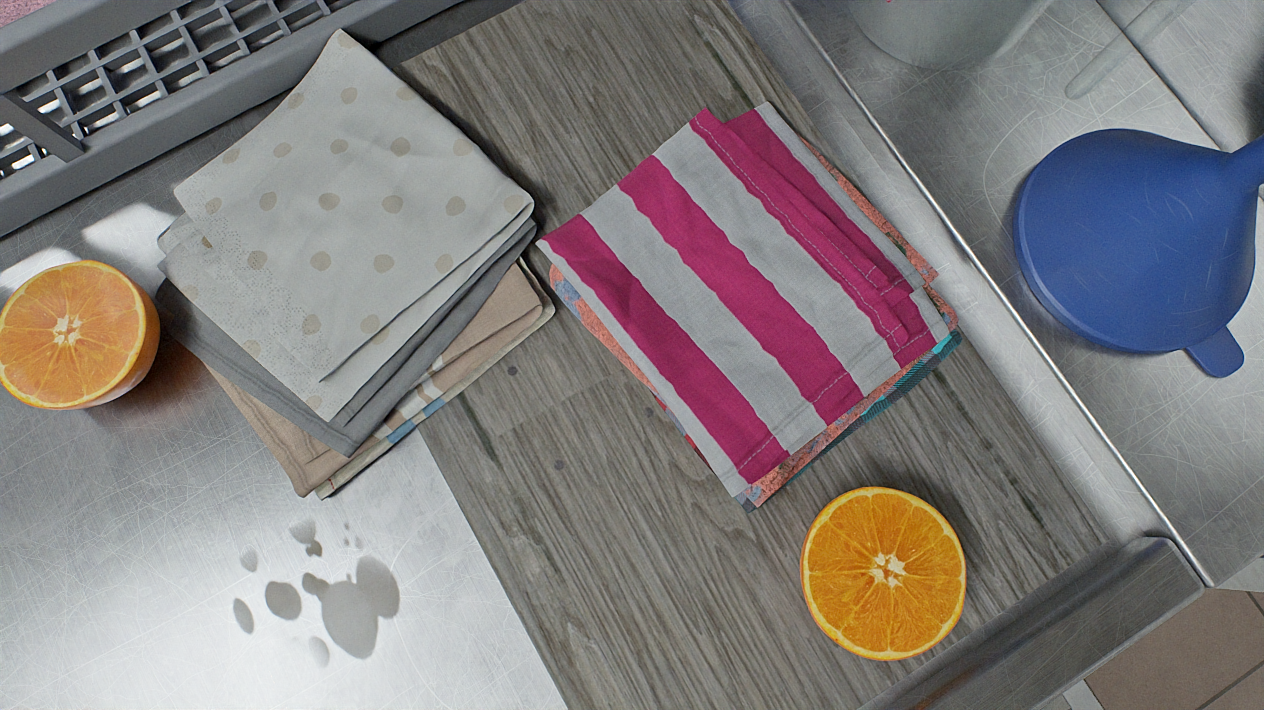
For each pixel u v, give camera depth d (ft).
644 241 1.228
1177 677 3.839
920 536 1.100
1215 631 3.890
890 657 1.059
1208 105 1.275
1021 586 1.183
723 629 1.167
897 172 1.311
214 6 1.379
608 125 1.359
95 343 1.166
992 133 1.295
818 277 1.215
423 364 1.195
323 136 1.304
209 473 1.226
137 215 1.325
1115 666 3.850
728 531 1.201
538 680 1.157
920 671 1.163
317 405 1.180
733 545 1.196
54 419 1.244
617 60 1.388
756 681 1.151
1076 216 1.163
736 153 1.264
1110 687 3.827
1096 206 1.142
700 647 1.161
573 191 1.330
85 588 1.185
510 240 1.253
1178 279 1.106
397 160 1.280
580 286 1.176
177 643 1.167
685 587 1.181
